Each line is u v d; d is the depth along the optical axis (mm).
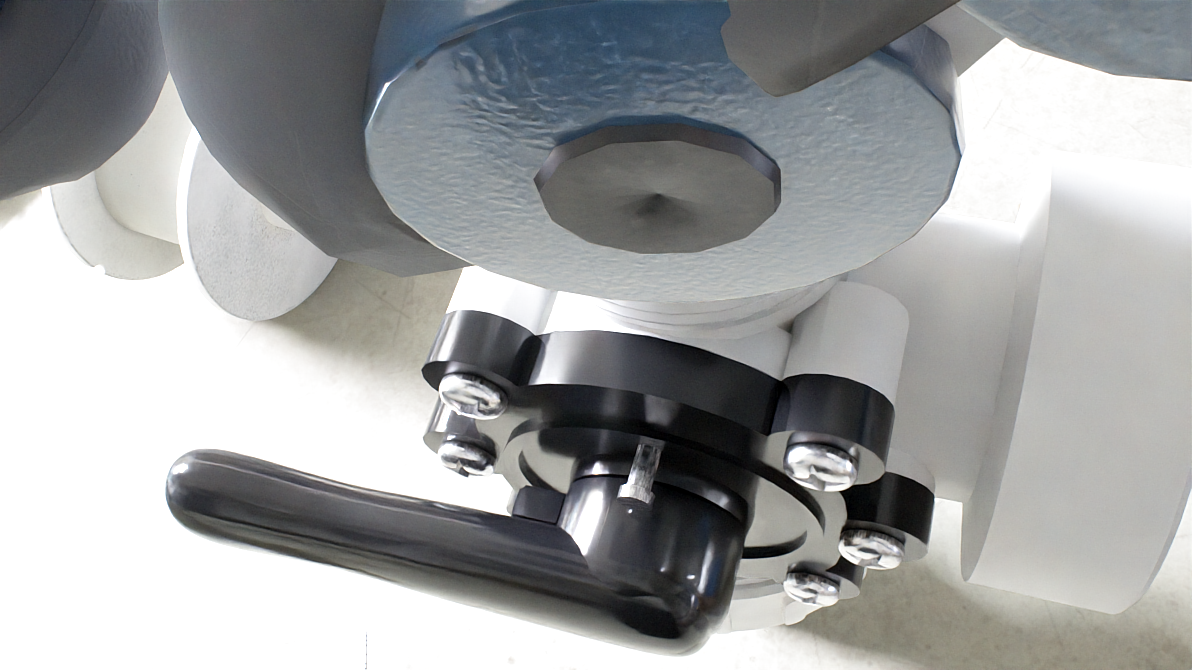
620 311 120
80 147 72
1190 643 220
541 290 132
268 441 272
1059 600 138
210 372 284
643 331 123
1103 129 282
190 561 259
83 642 253
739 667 230
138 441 277
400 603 247
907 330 127
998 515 126
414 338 281
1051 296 121
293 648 246
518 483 159
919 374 133
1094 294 120
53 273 307
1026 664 223
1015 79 294
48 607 259
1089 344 119
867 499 135
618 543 131
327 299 290
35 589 261
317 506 142
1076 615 226
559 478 152
